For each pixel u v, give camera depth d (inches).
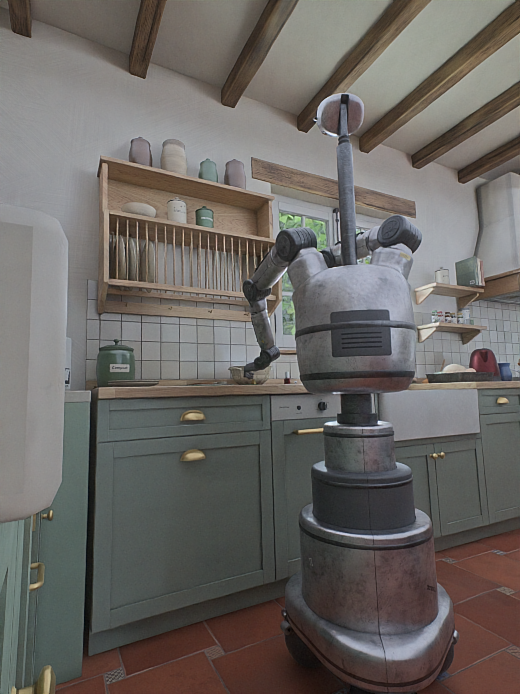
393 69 95.24
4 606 9.47
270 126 104.85
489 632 57.19
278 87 99.51
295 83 98.41
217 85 98.38
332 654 39.80
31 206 76.90
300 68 94.01
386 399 78.09
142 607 55.17
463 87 101.72
